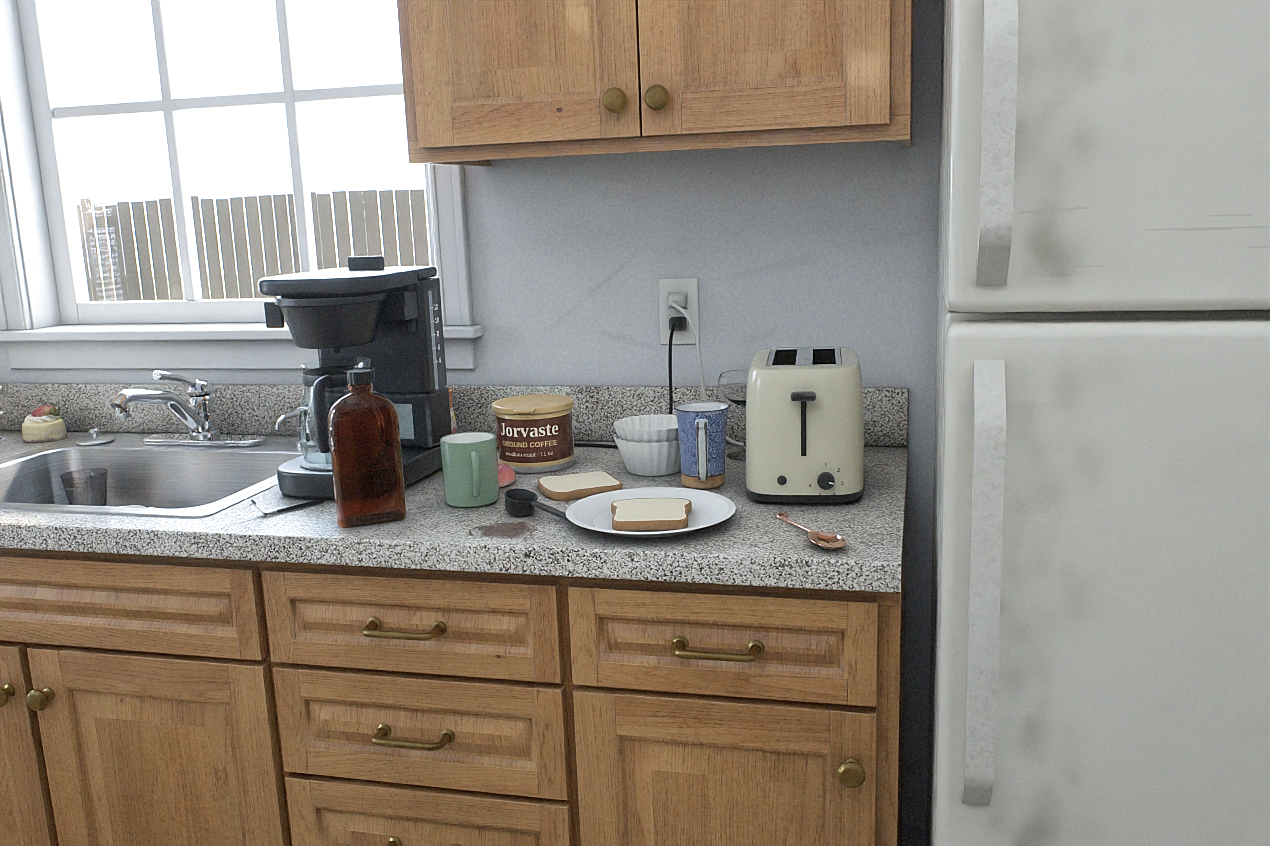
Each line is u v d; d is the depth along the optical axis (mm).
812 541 1361
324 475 1658
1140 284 1037
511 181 1971
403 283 1699
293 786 1615
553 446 1794
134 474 2105
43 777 1743
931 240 1818
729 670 1409
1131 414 1063
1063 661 1129
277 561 1515
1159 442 1062
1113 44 1000
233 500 1683
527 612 1463
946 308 1157
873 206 1829
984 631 1086
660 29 1535
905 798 2034
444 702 1522
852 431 1529
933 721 1448
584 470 1803
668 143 1585
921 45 1760
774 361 1651
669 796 1468
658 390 1964
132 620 1633
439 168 1982
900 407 1866
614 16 1547
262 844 1652
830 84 1496
